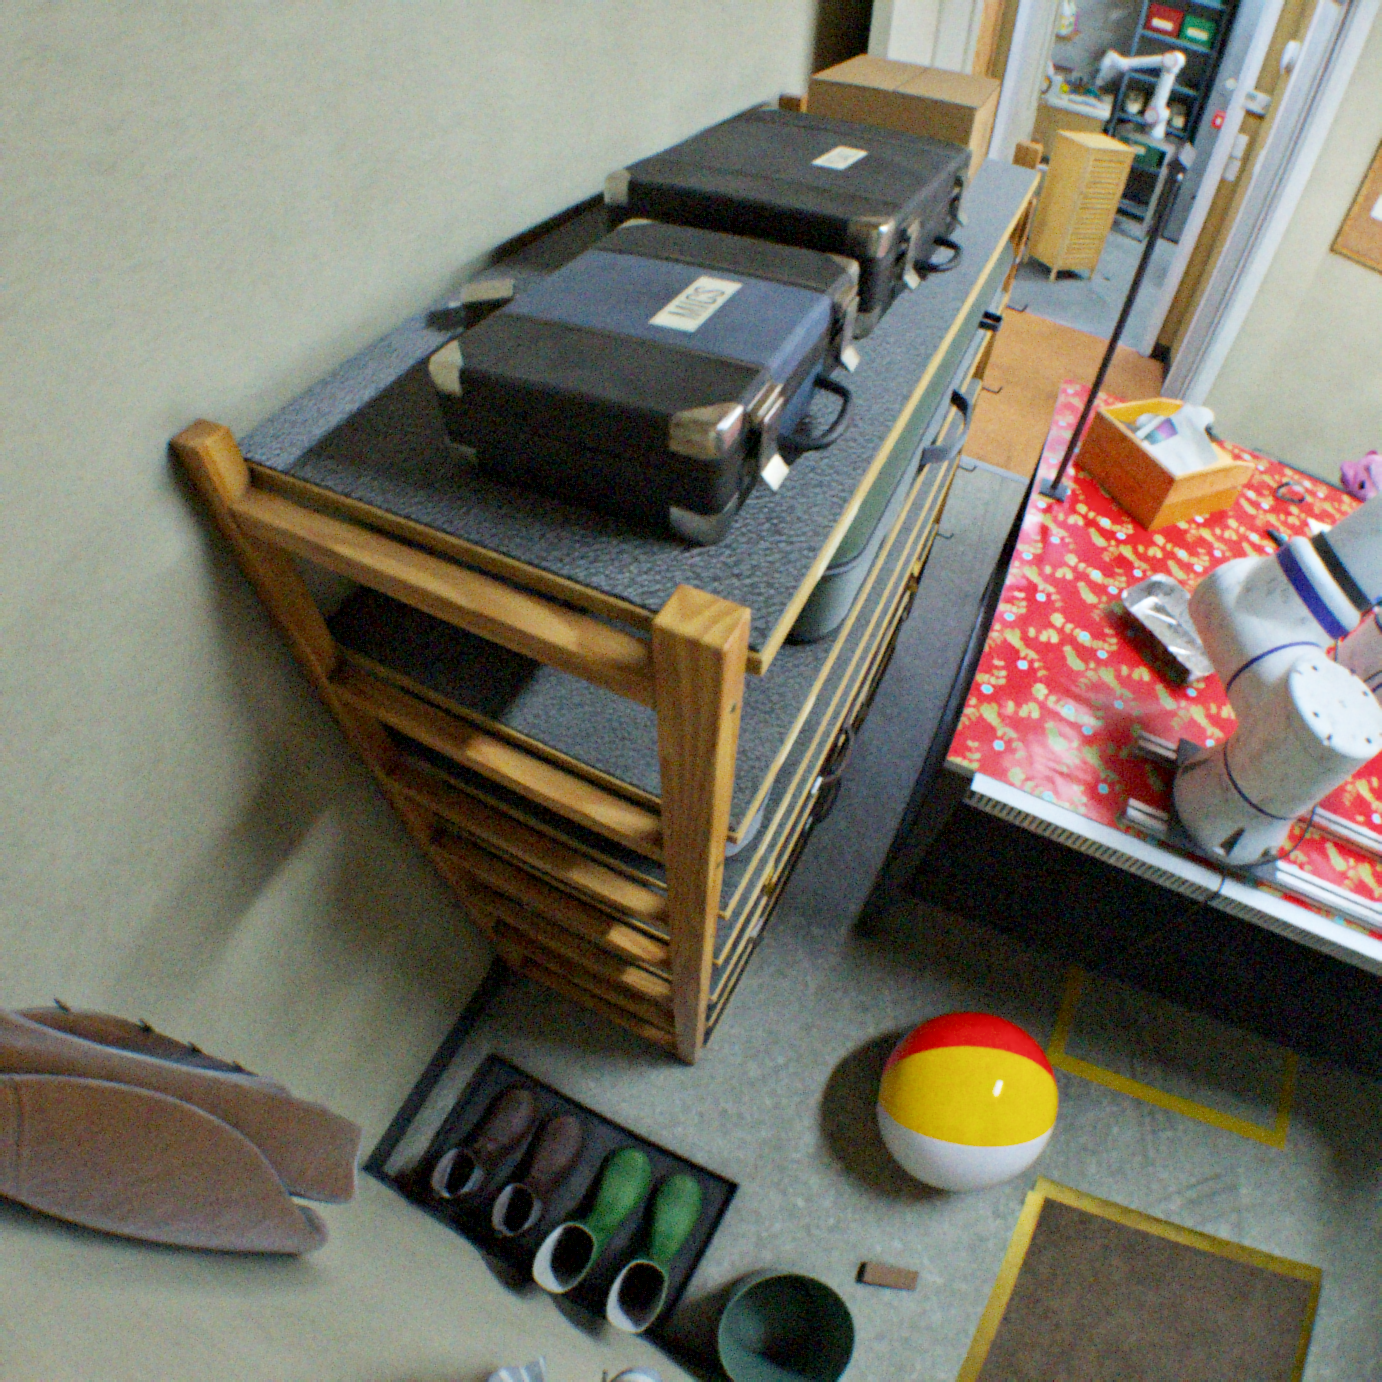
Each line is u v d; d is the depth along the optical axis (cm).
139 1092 43.6
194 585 61.1
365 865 104.2
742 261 57.3
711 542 49.9
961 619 241.9
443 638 77.8
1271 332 192.5
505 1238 135.8
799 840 156.9
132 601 55.4
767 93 117.6
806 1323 128.2
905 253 68.1
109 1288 40.9
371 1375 54.1
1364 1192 133.5
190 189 44.3
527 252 80.3
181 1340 40.9
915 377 64.3
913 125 87.8
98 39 32.4
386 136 57.8
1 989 51.7
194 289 48.9
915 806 175.8
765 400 45.9
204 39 38.6
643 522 50.9
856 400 61.6
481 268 78.1
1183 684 121.5
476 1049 162.3
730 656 41.5
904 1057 138.6
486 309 67.6
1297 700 80.3
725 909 82.8
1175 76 418.6
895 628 191.5
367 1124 132.5
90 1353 32.4
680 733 48.8
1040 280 411.9
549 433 47.9
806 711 73.9
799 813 133.8
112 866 61.6
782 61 116.7
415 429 58.6
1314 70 195.8
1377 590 81.1
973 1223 139.8
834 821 199.1
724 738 48.5
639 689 47.4
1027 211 118.9
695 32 90.3
